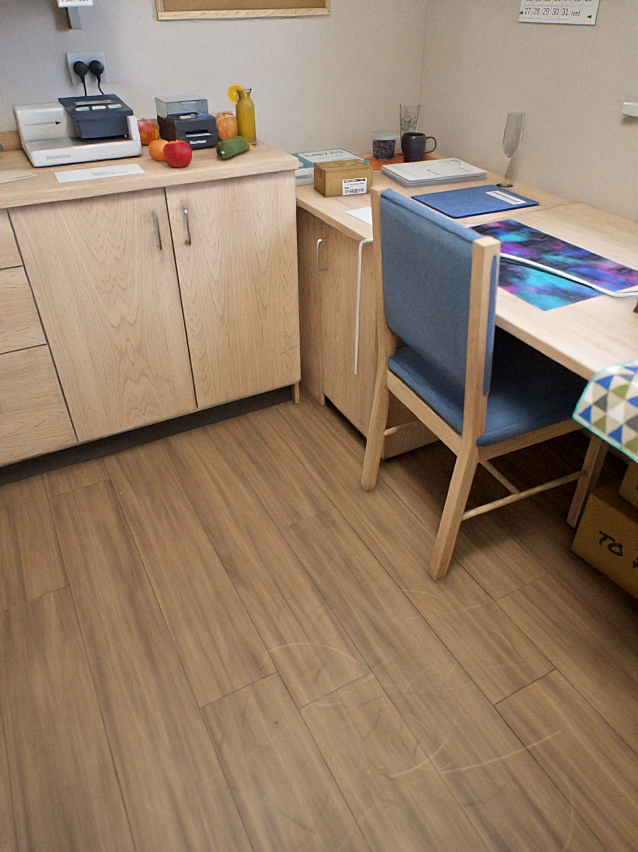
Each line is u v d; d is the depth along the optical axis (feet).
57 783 4.029
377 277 4.980
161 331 6.142
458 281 3.925
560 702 4.470
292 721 4.361
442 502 6.168
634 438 3.330
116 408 6.362
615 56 5.489
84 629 4.978
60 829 3.812
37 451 6.195
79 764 4.126
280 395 7.520
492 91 6.857
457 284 3.948
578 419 3.630
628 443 3.364
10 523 5.943
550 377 5.093
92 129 5.604
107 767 4.109
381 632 4.950
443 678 4.625
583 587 5.309
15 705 4.460
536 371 5.173
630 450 3.358
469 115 7.271
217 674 4.655
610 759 4.145
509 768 4.100
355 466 6.622
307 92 7.240
